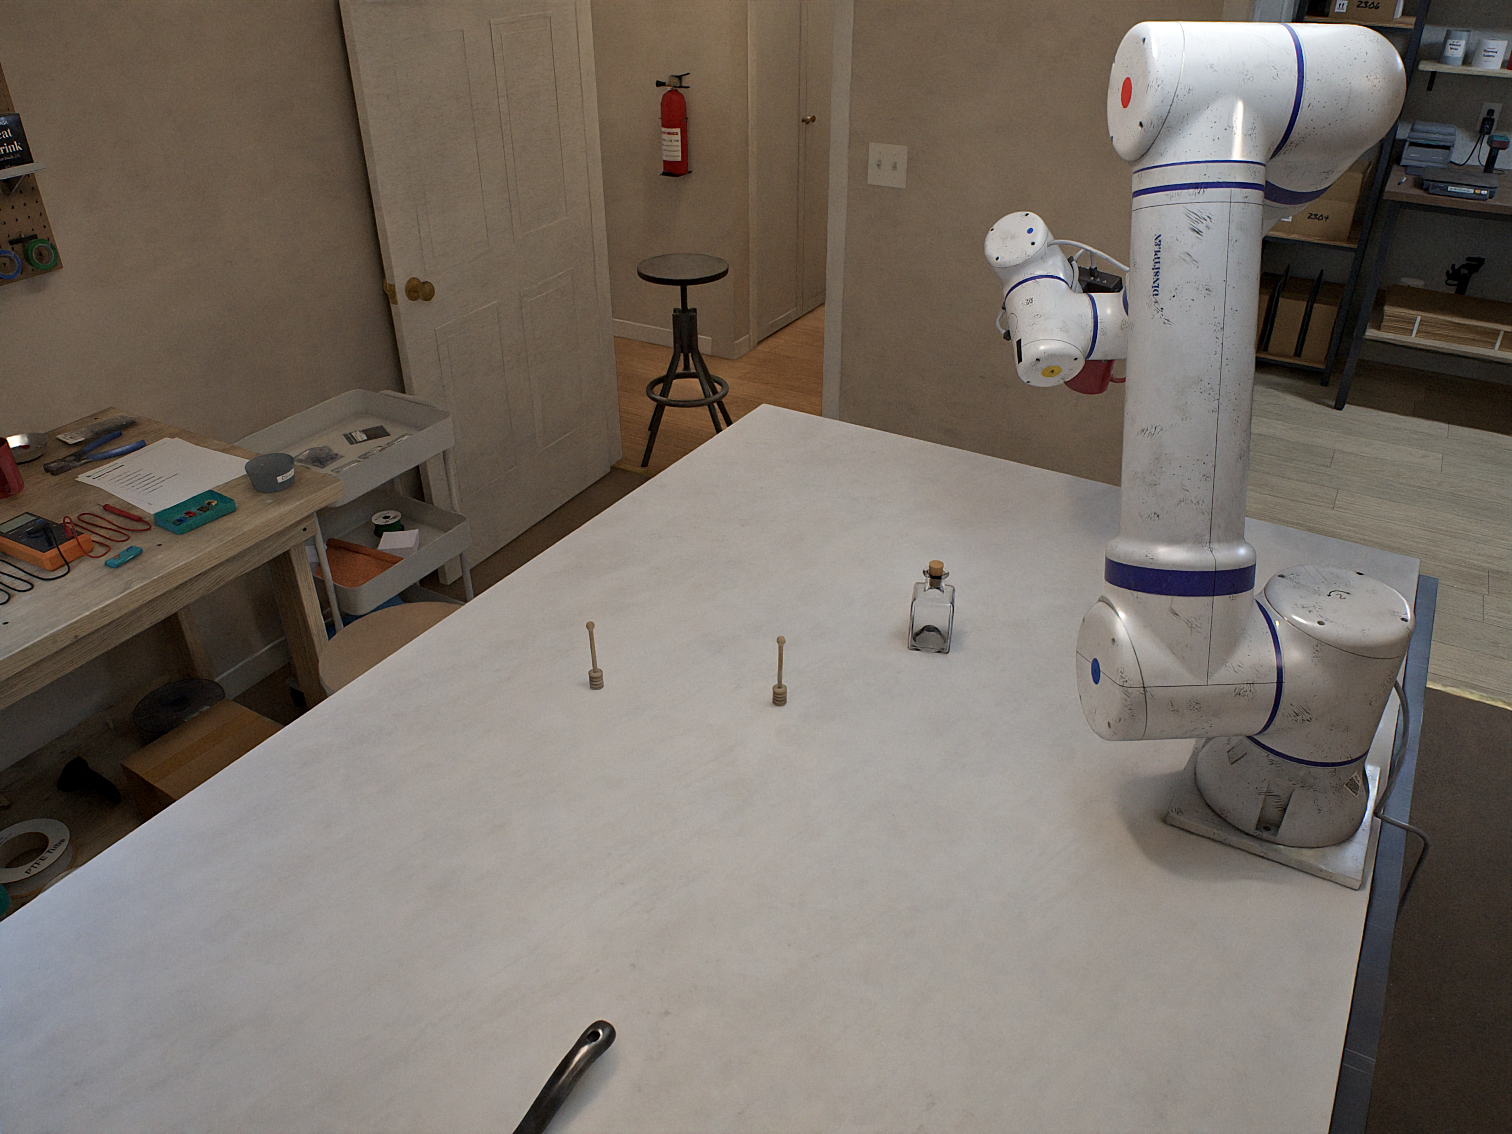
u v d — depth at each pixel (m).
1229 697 1.165
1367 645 1.138
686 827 1.325
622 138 4.832
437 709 1.517
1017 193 2.885
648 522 1.963
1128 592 1.181
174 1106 1.012
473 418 3.331
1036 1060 1.055
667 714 1.507
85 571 1.836
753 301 5.075
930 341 3.210
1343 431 4.404
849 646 1.640
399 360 3.178
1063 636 1.660
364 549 2.751
